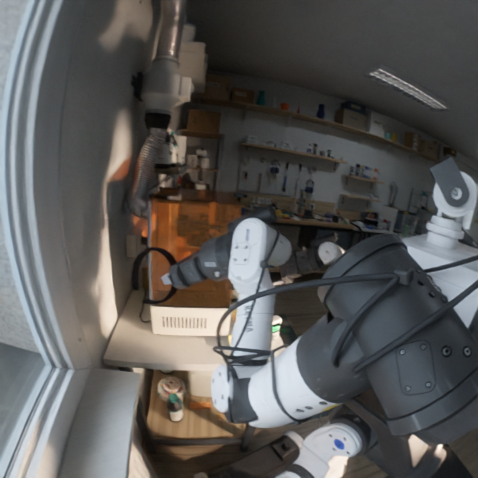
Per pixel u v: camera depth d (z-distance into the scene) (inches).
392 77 71.82
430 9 27.59
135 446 18.72
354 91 100.32
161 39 27.81
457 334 4.35
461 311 7.02
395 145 126.10
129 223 37.67
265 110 108.43
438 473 25.85
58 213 15.62
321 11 44.47
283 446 34.96
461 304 7.07
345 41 57.40
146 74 28.70
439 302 5.13
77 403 15.93
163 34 27.41
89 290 22.19
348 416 14.89
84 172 19.50
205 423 40.02
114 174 28.08
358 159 130.85
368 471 32.50
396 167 137.36
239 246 15.50
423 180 144.99
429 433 7.94
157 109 31.00
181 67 47.29
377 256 6.51
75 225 18.78
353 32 50.83
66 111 14.11
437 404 3.55
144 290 39.80
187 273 18.52
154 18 28.31
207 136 103.79
